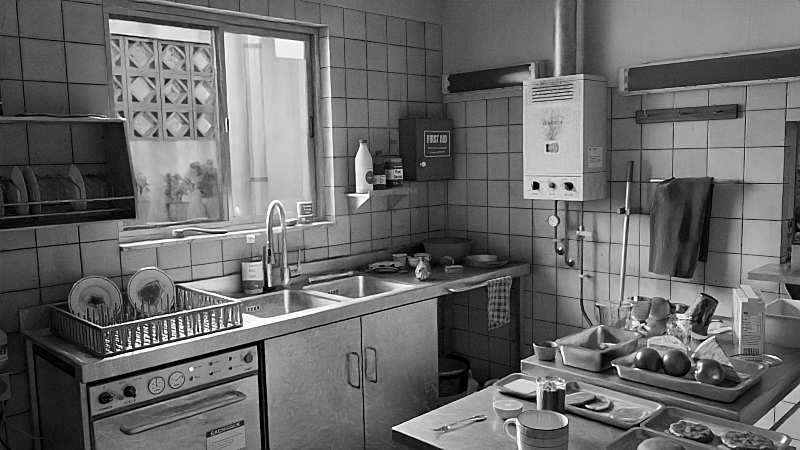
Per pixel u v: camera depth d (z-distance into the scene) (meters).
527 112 3.253
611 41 3.147
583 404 1.686
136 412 2.112
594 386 1.761
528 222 3.577
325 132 3.394
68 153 2.488
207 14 2.927
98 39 2.539
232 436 2.363
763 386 1.681
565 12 3.128
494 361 3.832
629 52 3.089
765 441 1.424
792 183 2.765
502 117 3.635
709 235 2.907
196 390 2.268
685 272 2.877
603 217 3.260
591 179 3.125
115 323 2.337
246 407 2.397
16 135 2.363
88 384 2.031
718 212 2.871
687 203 2.865
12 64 2.341
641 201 3.114
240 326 2.379
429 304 3.035
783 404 2.757
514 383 1.835
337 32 3.344
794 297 2.594
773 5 2.648
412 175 3.635
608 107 3.189
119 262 2.645
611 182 3.213
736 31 2.754
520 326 3.596
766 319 2.034
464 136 3.838
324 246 3.367
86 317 2.402
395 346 2.897
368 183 3.360
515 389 1.788
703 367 1.656
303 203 3.254
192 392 2.250
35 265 2.431
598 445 1.459
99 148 2.565
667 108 2.987
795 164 2.805
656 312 2.316
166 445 2.190
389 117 3.630
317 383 2.604
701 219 2.839
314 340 2.581
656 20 2.986
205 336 2.258
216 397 2.309
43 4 2.398
